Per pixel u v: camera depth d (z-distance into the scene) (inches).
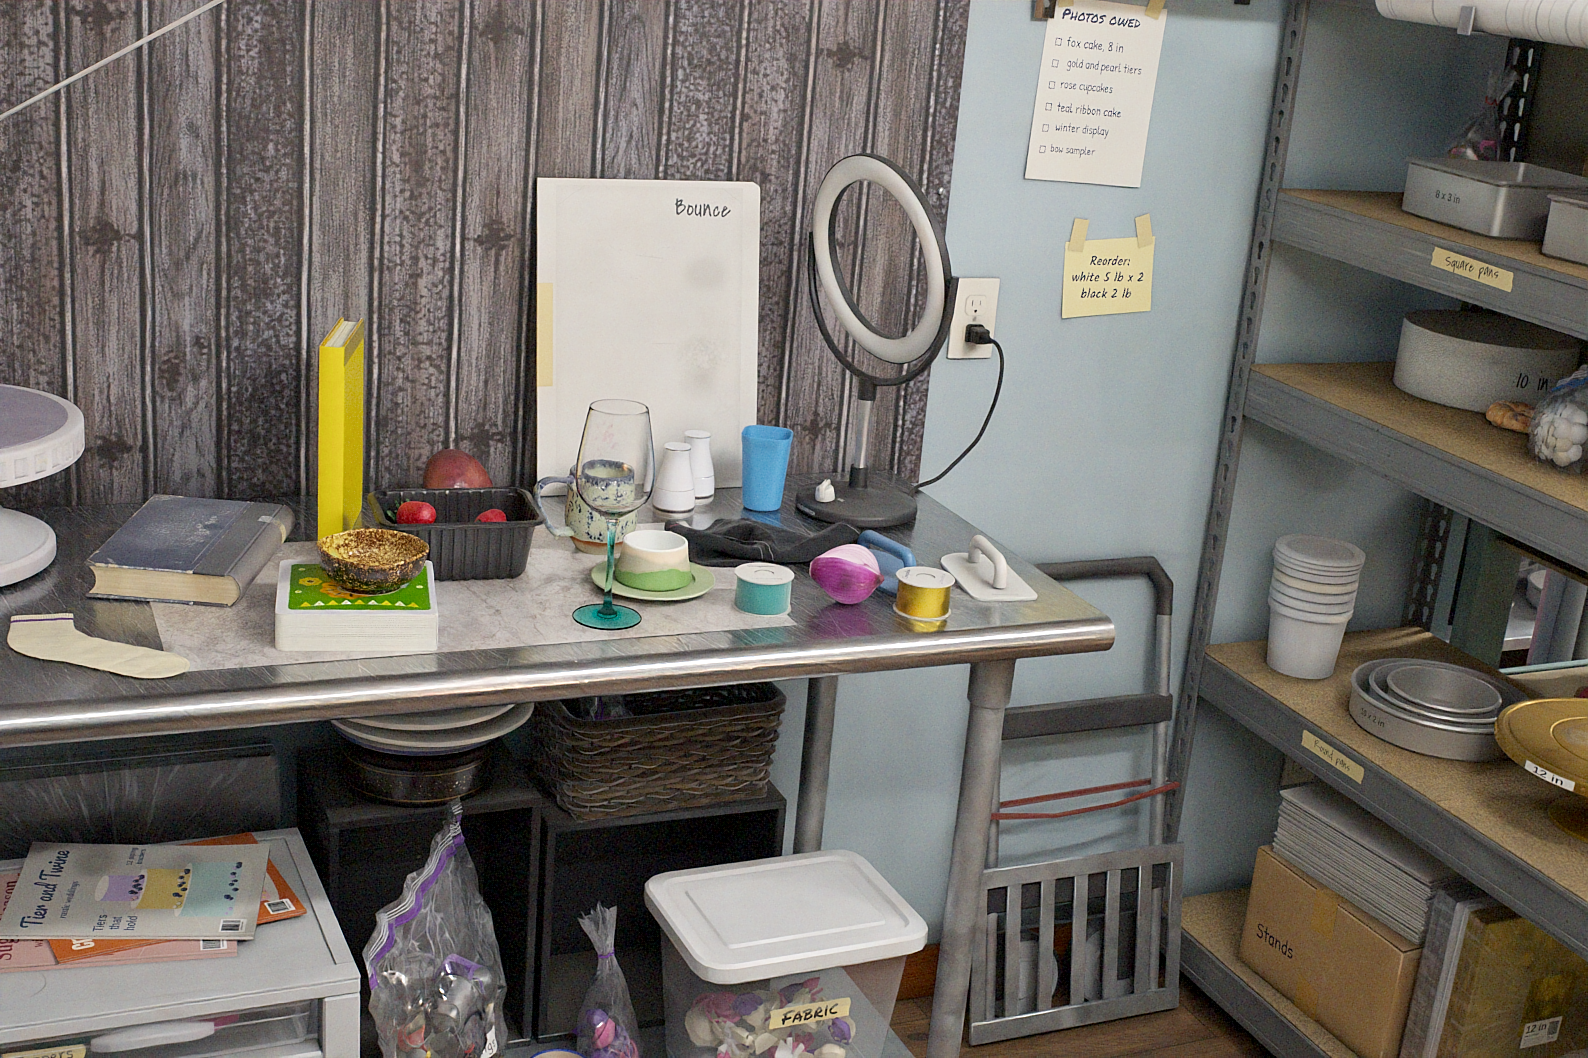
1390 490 123.43
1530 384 106.74
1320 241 106.65
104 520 87.89
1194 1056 116.60
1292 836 114.36
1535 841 96.93
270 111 88.35
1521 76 115.81
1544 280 91.66
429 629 76.25
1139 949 119.21
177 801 90.57
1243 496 118.70
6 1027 74.70
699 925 91.27
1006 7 101.74
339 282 92.14
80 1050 77.02
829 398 104.71
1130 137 107.19
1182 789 123.23
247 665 73.60
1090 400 111.86
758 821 100.76
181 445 91.47
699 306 98.57
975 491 110.67
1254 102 109.87
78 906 82.77
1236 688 115.79
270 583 82.03
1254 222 112.52
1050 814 115.25
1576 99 112.33
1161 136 108.11
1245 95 109.48
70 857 86.67
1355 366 116.34
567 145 94.49
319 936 83.43
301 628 75.10
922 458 108.55
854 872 97.56
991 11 101.47
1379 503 123.40
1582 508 90.41
